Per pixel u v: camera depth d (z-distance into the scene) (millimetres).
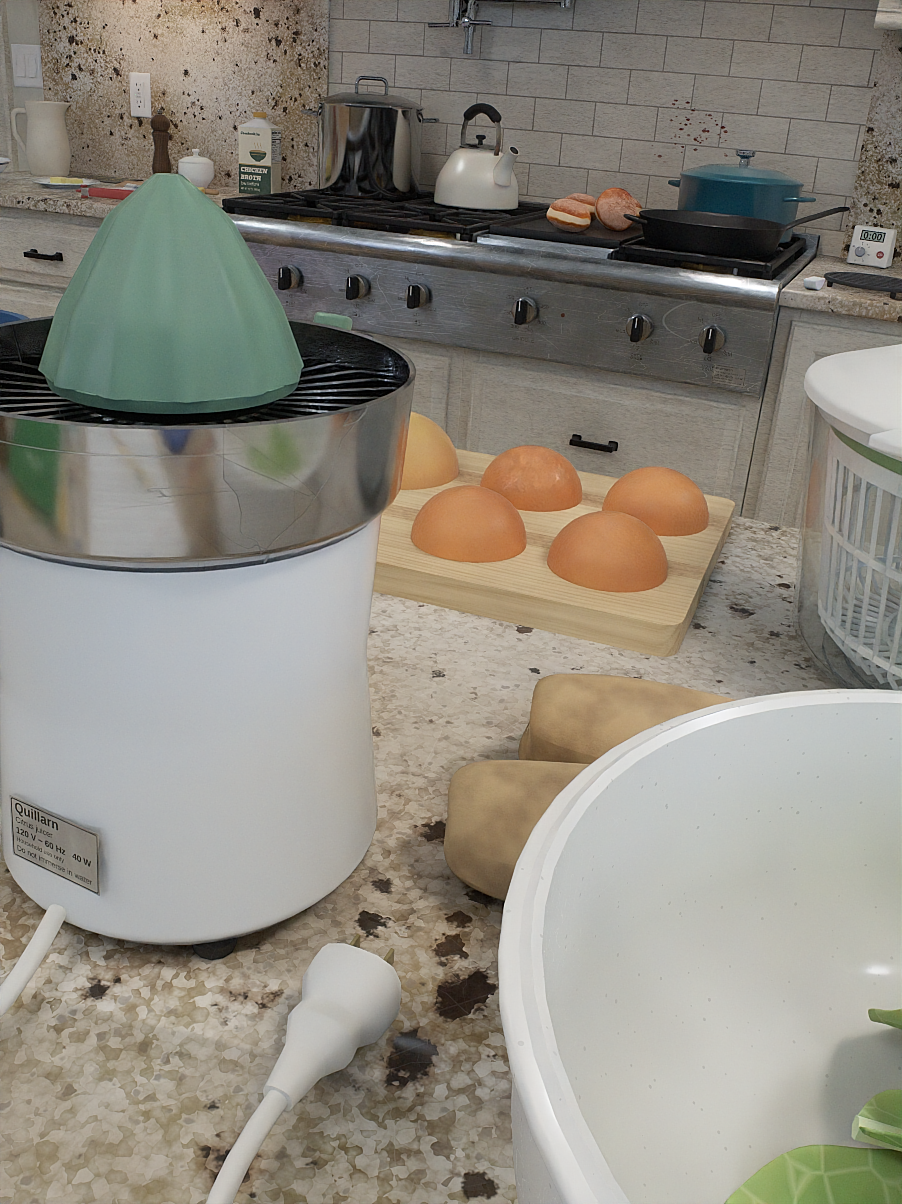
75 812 350
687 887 331
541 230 2233
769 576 719
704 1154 300
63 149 2934
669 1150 296
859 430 513
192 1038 345
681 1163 295
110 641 319
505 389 2199
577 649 607
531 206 2597
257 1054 341
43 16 2976
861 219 2367
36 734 348
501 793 396
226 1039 345
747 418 2049
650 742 298
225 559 306
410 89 2663
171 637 319
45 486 291
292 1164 306
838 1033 337
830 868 350
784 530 800
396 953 385
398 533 691
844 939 350
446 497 671
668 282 1933
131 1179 298
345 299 2221
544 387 2167
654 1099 304
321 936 390
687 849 326
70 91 3032
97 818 348
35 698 342
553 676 477
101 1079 328
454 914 406
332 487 315
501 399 2210
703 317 1953
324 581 339
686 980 330
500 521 662
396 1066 340
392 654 587
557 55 2498
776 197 2176
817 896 350
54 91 3052
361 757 396
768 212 2186
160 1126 314
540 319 2074
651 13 2386
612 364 2052
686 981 330
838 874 351
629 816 298
